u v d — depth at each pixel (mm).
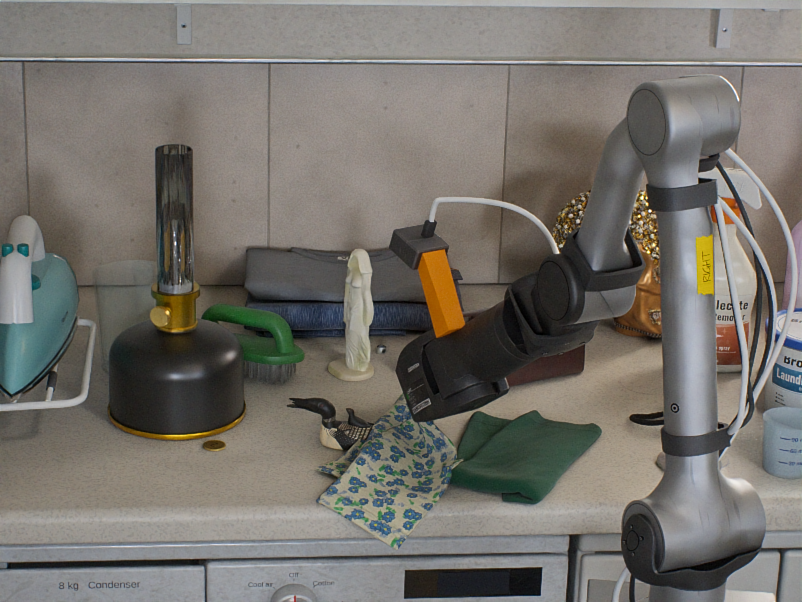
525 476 1970
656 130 1564
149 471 2007
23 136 2430
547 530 1971
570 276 1721
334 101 2452
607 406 2199
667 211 1583
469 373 1890
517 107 2478
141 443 2070
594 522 1973
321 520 1943
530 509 1963
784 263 2590
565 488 1998
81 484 1974
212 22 2412
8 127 2424
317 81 2441
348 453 2045
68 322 2125
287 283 2348
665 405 1637
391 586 2013
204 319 2239
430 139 2482
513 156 2501
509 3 2182
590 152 2509
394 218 2515
